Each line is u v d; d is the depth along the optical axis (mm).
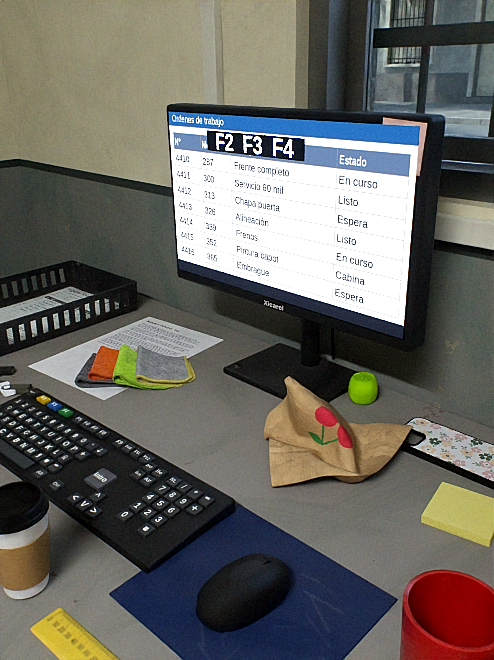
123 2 1274
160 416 988
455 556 701
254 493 808
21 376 1125
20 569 635
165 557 695
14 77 1663
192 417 983
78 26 1403
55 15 1453
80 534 747
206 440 922
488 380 935
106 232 1561
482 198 895
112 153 1449
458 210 893
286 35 1017
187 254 1132
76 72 1459
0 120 1714
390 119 774
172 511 747
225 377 1103
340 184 853
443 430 913
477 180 893
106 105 1413
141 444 917
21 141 1735
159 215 1389
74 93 1489
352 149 824
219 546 718
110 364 1103
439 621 572
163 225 1389
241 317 1290
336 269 899
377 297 862
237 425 958
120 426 963
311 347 1092
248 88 1105
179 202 1106
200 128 1015
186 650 595
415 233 795
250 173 965
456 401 984
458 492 786
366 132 802
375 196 819
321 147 858
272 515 769
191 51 1178
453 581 554
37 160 1703
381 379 1077
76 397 1050
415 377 1026
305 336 1088
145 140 1350
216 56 1115
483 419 959
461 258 910
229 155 986
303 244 930
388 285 844
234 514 767
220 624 604
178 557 704
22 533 618
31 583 649
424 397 1024
